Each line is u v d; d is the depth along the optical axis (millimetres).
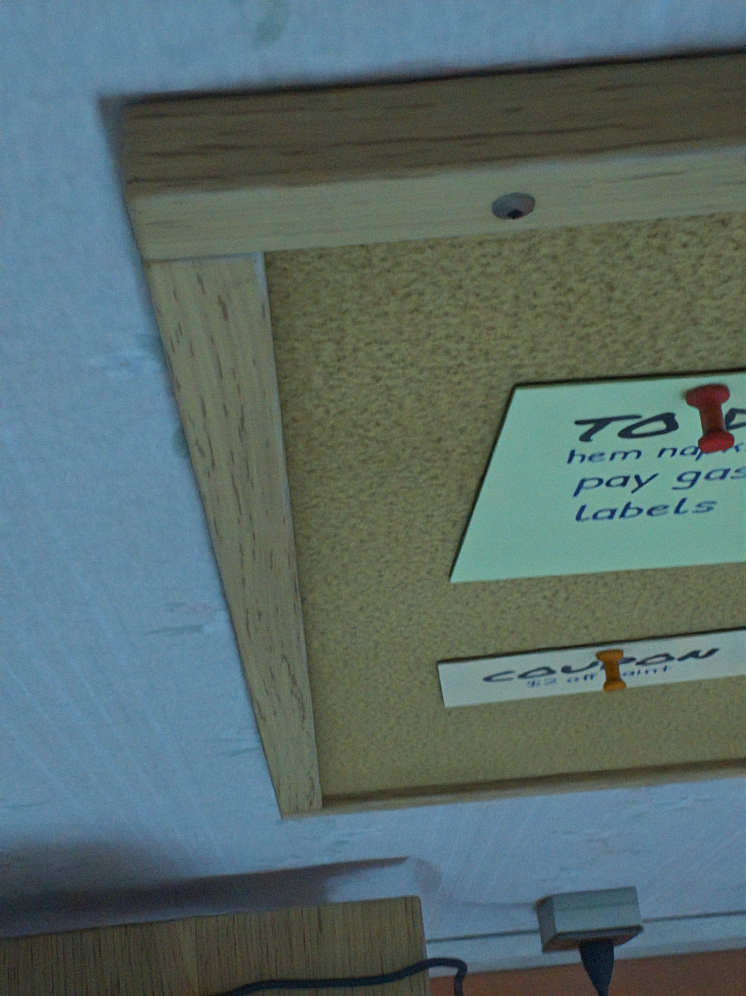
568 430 366
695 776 768
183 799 803
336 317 308
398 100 258
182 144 255
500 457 377
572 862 1153
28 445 383
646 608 515
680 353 338
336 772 711
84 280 312
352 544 430
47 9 238
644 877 1270
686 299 315
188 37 247
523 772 752
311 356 322
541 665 562
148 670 576
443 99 258
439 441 370
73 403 363
